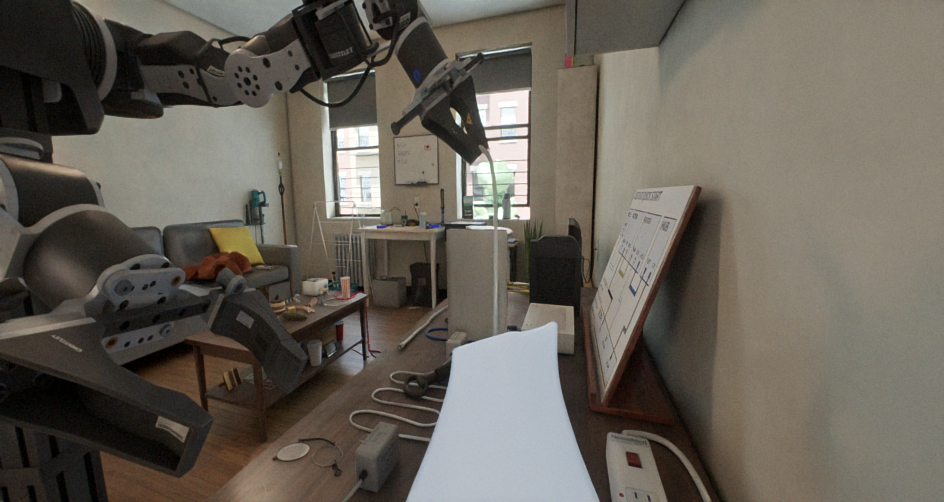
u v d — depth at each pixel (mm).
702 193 498
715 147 457
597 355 665
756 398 340
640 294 527
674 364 604
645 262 560
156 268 218
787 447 289
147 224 3030
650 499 329
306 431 493
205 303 253
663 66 732
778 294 310
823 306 253
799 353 279
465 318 794
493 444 161
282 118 4452
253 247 3563
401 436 478
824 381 250
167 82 440
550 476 161
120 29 427
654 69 813
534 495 157
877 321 207
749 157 368
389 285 3764
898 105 196
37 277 187
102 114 392
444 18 3542
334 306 2279
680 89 612
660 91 753
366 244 3770
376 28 430
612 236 1517
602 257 1929
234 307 262
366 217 4488
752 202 359
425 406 550
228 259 2961
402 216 4017
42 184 204
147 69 430
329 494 387
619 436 417
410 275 4229
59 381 158
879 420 203
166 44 421
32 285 190
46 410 146
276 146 4375
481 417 164
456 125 434
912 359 184
